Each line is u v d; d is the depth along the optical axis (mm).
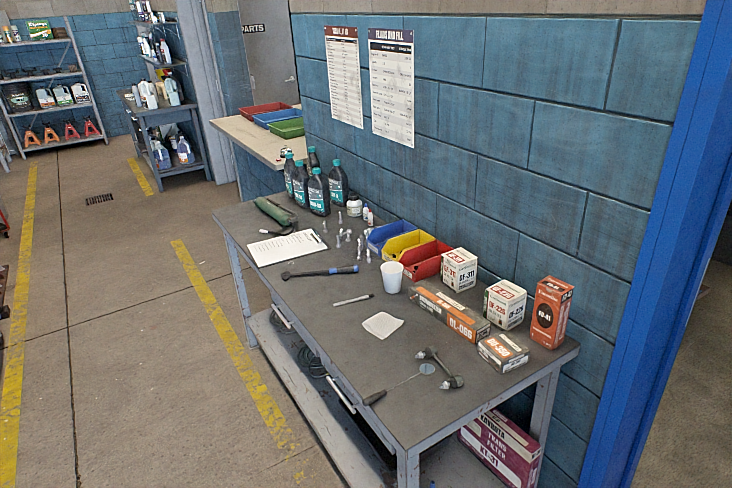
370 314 1537
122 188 5261
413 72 1659
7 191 5381
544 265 1398
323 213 2215
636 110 1032
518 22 1226
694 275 1146
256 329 2542
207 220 4370
